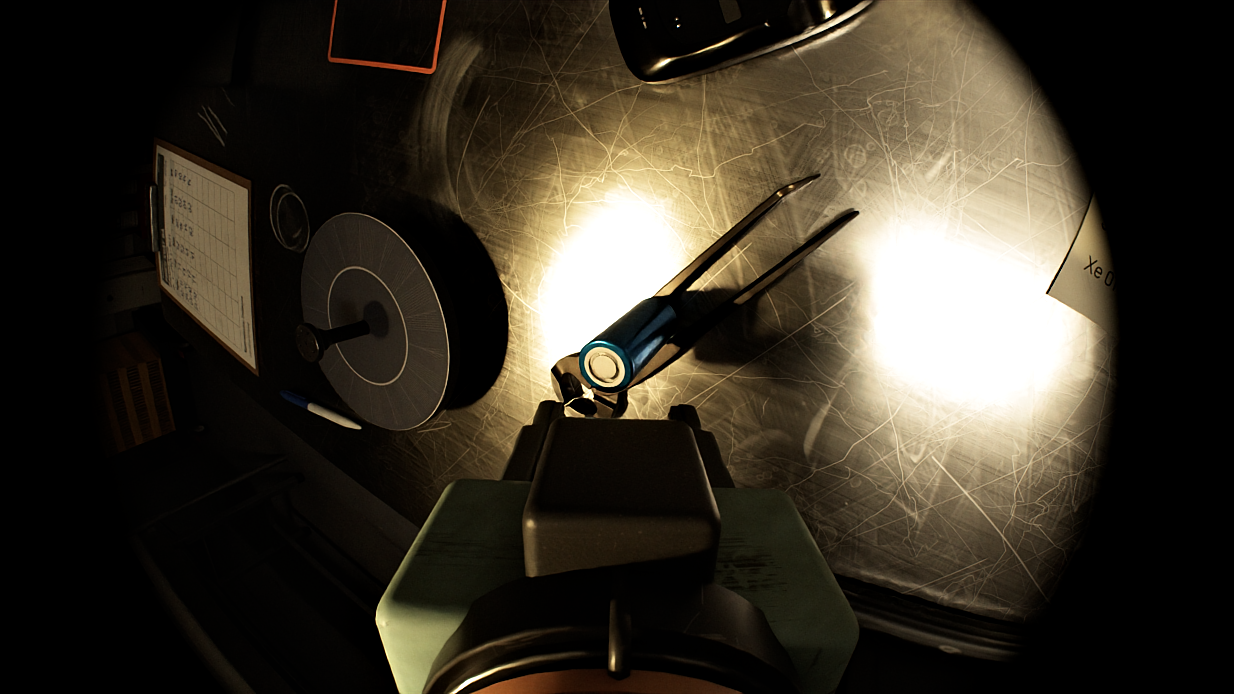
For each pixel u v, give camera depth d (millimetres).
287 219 385
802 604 76
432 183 297
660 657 59
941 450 206
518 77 248
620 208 244
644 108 223
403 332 292
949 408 199
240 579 3839
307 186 359
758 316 228
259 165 385
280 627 3687
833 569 248
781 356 229
